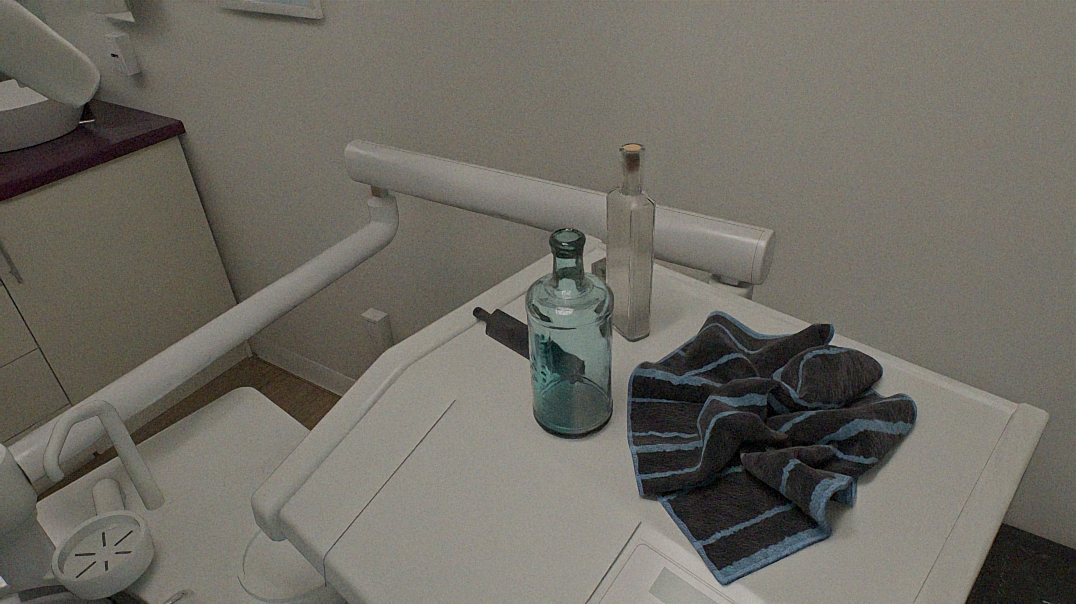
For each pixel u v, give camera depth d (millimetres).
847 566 518
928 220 1117
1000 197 1045
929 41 996
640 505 573
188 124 2158
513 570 568
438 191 1129
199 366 990
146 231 2191
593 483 595
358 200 1887
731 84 1180
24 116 1955
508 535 588
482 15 1381
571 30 1292
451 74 1497
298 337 2455
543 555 568
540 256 1622
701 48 1178
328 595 826
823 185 1181
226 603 824
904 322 1223
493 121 1499
